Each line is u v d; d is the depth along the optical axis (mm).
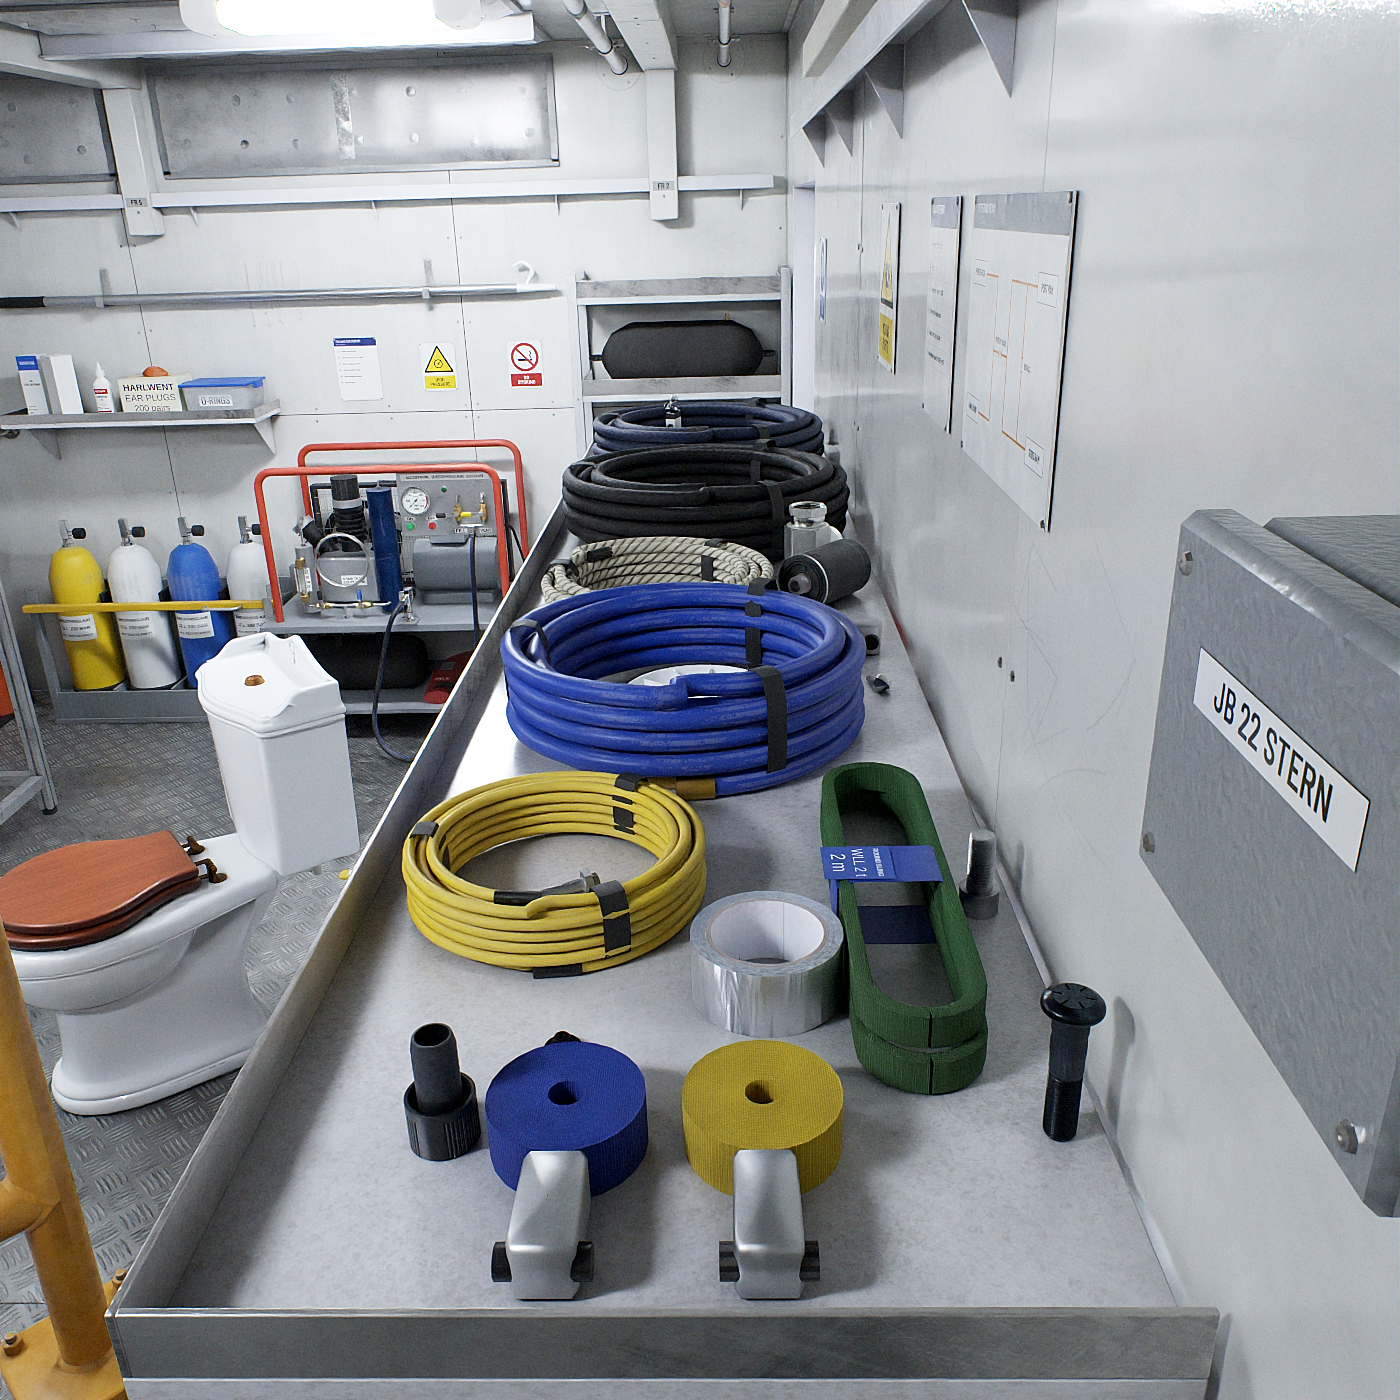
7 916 2284
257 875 2517
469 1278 614
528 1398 565
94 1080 2466
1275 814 314
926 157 1288
